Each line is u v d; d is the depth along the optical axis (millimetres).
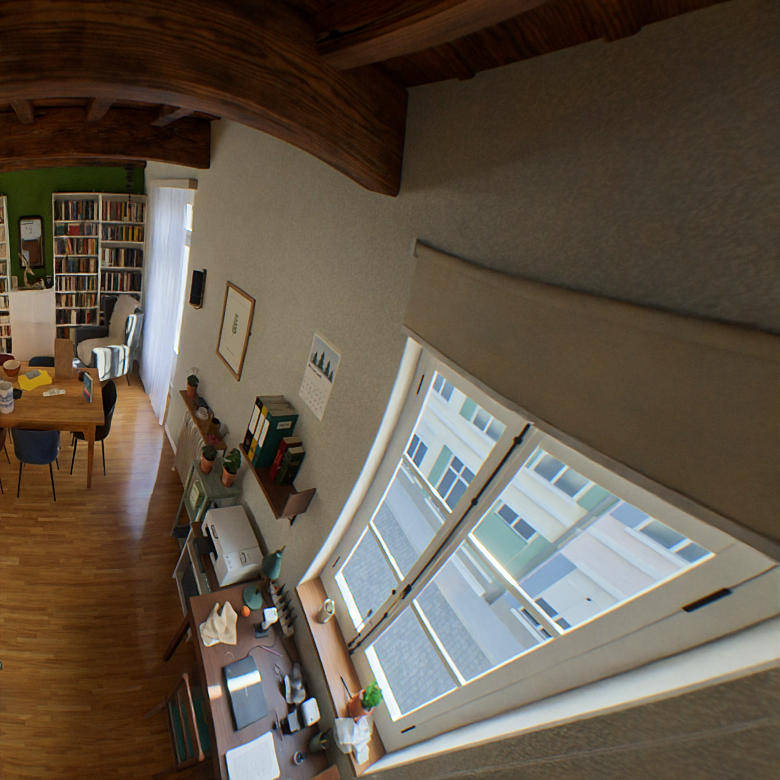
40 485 3323
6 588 2422
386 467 746
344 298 936
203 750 992
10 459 3661
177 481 3181
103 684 1764
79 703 1680
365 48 246
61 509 3054
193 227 2777
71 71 612
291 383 1437
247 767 695
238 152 1746
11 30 569
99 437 3118
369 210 664
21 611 2259
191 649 1830
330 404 1082
